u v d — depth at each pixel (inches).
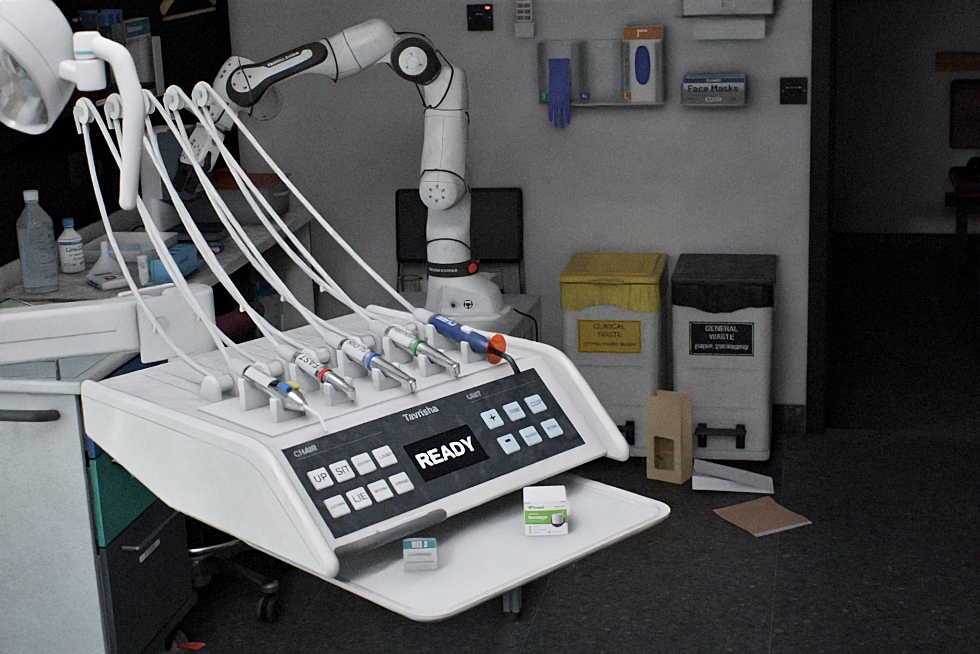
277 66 149.39
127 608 135.40
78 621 132.70
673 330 195.12
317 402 74.58
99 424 78.36
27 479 129.91
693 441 197.93
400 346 79.02
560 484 79.25
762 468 197.44
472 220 206.46
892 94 298.09
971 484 189.42
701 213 204.28
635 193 205.34
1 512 131.32
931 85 296.16
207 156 152.21
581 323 196.47
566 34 201.55
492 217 206.00
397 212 207.99
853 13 295.52
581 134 204.68
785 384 208.19
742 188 202.31
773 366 204.05
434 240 156.13
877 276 288.77
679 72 199.93
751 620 157.14
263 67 149.48
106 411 77.53
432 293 157.93
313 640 156.68
